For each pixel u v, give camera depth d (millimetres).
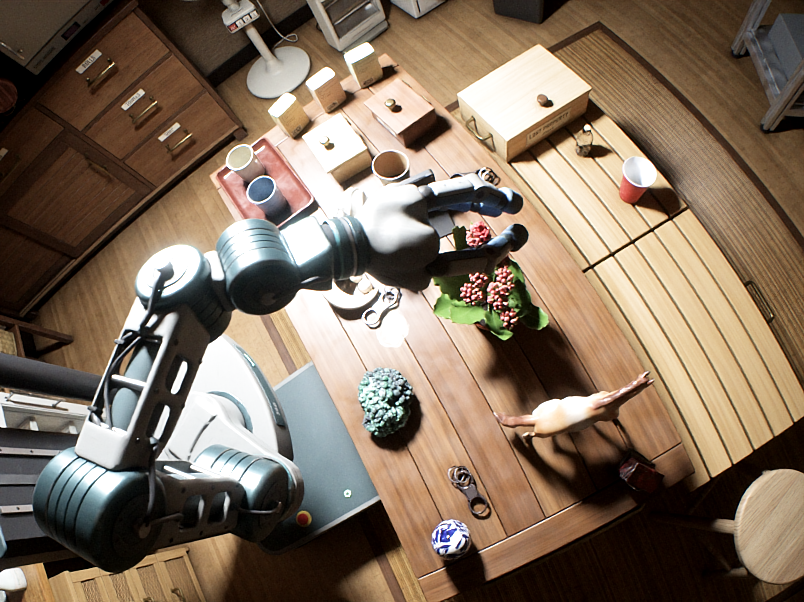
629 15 1069
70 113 1447
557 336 676
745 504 670
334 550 1569
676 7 964
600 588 1135
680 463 560
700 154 993
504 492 706
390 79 840
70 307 2315
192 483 482
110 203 1947
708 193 990
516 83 871
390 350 820
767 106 835
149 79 1441
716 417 719
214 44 1765
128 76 1399
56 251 2102
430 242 379
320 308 892
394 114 776
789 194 829
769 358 652
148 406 400
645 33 1046
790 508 610
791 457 846
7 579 1166
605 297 860
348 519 1384
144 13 1223
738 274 950
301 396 1406
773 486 636
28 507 649
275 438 815
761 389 662
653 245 800
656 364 798
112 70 1353
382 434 793
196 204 1974
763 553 635
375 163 781
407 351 804
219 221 1906
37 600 1185
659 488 576
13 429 726
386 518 1492
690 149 1010
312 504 1362
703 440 733
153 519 421
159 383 403
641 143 1101
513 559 687
